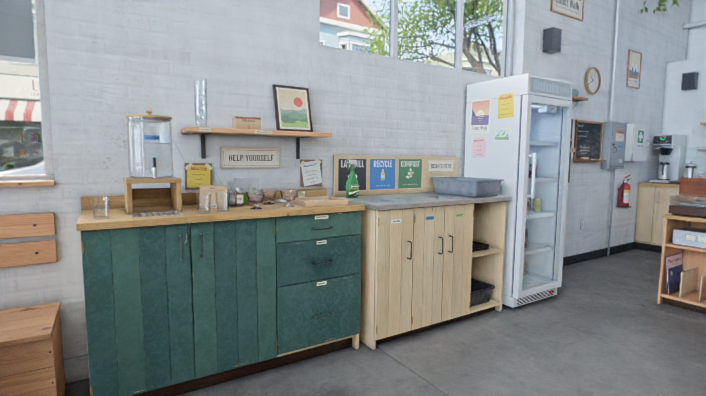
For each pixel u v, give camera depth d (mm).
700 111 5226
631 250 5370
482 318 3034
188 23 2275
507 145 3154
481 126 3359
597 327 2880
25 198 1955
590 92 4492
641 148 5044
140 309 1827
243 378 2180
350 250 2409
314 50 2702
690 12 5788
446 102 3382
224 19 2377
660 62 5415
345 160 2881
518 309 3222
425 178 3302
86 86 2047
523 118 3023
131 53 2140
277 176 2642
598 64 4588
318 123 2766
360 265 2458
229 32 2399
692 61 5271
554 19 4075
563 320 3004
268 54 2537
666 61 5510
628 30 4886
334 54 2784
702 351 2516
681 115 5403
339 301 2400
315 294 2308
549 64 4095
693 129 5298
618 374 2244
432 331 2799
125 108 2148
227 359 2065
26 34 1960
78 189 2068
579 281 3977
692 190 3465
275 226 2135
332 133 2831
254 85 2508
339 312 2407
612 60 4745
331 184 2863
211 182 2412
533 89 3017
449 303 2820
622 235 5259
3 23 1911
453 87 3410
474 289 3315
